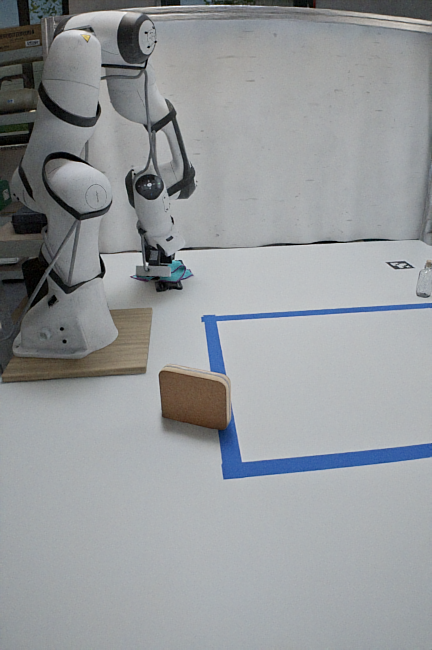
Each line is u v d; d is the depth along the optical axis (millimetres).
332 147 1541
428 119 1498
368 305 1187
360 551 554
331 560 545
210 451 719
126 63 919
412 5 3027
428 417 782
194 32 1336
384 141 1543
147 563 547
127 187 1152
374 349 988
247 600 501
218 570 538
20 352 956
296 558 550
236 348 1002
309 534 581
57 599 497
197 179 1548
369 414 793
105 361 934
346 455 705
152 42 848
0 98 2798
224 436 749
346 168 1566
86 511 619
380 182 1610
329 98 1461
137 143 1462
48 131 807
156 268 1189
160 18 1251
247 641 454
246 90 1416
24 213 1667
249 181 1544
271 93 1438
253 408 813
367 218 1669
